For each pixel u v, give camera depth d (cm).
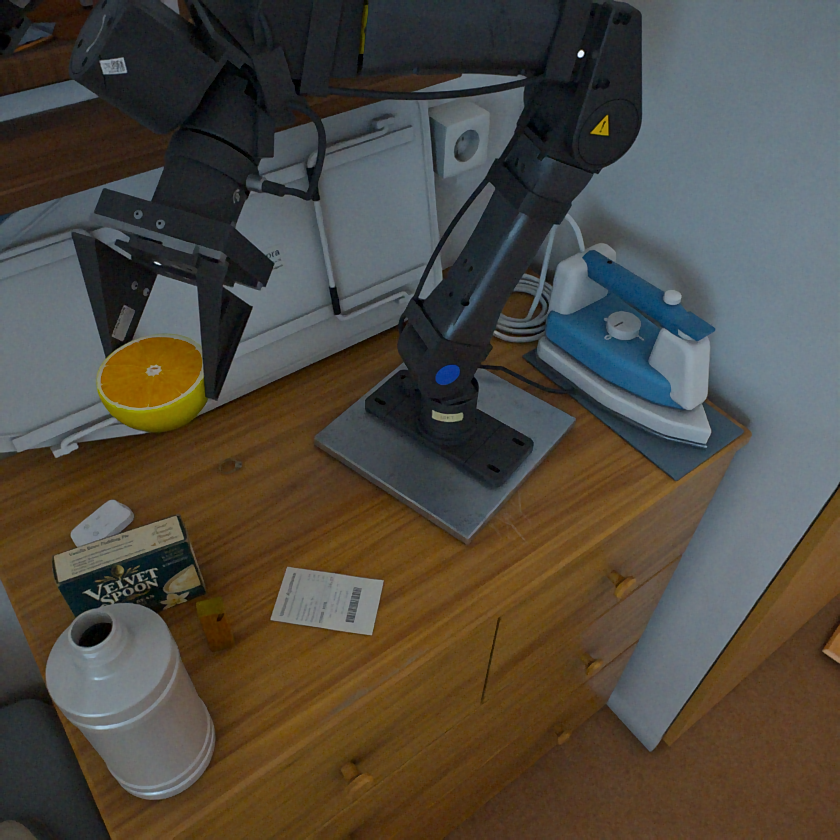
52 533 76.4
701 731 149.7
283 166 78.6
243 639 69.2
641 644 132.3
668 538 96.8
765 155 74.8
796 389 83.6
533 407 87.9
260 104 50.0
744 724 150.9
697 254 86.6
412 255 94.2
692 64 76.9
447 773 102.5
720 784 143.1
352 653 68.6
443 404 77.8
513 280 69.4
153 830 58.5
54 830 92.6
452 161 91.2
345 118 80.3
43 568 73.6
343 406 89.3
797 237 75.8
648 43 80.0
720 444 86.2
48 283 70.2
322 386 91.4
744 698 154.5
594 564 84.0
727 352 89.2
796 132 71.3
